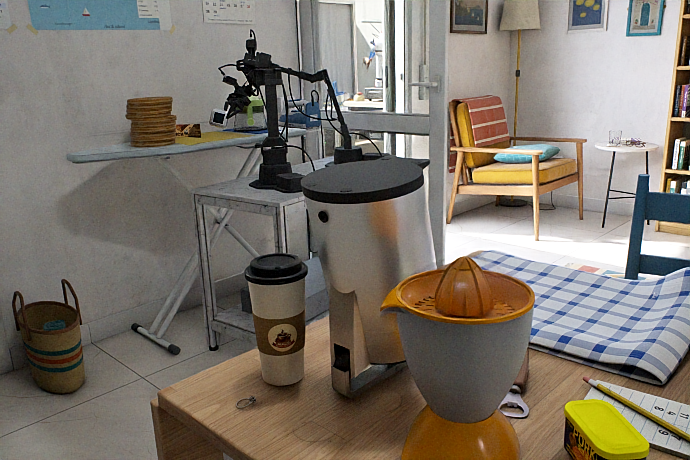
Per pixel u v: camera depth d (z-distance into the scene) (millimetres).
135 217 2719
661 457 643
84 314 2625
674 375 803
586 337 873
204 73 2847
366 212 673
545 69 4599
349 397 767
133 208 2705
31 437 1992
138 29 2581
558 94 4571
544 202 4836
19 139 2320
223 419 738
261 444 688
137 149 2338
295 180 2240
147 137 2375
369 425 716
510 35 4736
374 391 789
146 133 2373
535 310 990
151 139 2378
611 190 4321
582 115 4479
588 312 976
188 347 2586
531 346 891
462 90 4392
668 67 4011
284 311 774
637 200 1472
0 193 2305
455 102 4206
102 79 2509
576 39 4388
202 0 2770
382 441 686
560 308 995
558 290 1070
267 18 3052
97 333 2672
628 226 4137
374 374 810
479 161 4222
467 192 4211
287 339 787
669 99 4049
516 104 4648
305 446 681
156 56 2661
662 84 4058
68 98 2424
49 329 2227
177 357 2501
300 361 814
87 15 2422
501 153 4174
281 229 2116
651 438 666
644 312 967
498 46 4638
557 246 3763
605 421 625
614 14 4172
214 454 903
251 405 766
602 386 758
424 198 720
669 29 3958
